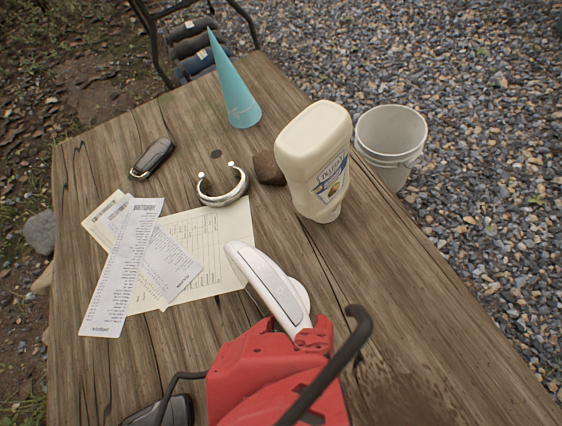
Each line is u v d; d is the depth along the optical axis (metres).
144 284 0.339
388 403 0.248
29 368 0.987
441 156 1.127
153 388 0.285
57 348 0.321
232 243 0.254
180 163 0.424
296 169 0.217
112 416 0.279
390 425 0.240
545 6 1.436
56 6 2.436
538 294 0.840
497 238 0.940
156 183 0.413
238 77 0.384
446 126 1.185
